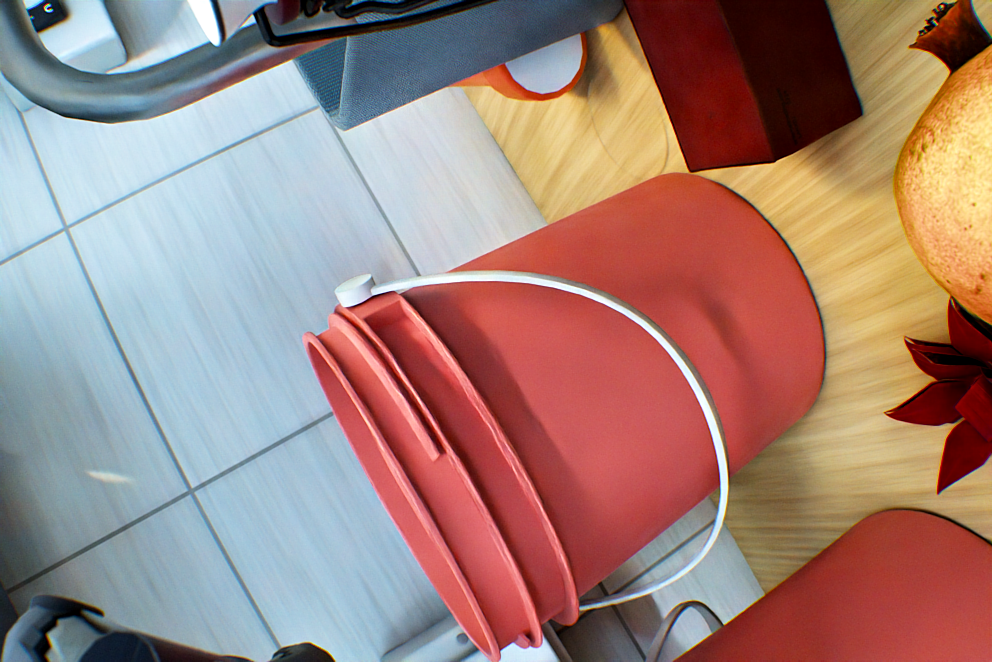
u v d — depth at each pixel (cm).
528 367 28.4
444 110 55.4
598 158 43.7
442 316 30.1
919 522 30.8
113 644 7.4
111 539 44.1
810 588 30.6
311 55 32.2
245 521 46.0
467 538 26.4
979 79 14.1
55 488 44.1
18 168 48.3
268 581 45.4
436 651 42.0
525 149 51.5
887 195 26.1
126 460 45.4
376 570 46.8
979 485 27.8
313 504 47.1
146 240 49.0
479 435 27.1
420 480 26.3
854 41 24.0
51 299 46.8
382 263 51.7
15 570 42.3
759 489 45.0
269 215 51.0
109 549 43.9
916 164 15.7
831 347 33.1
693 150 27.4
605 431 28.4
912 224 16.5
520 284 30.9
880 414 31.9
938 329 26.6
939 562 28.2
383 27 13.7
